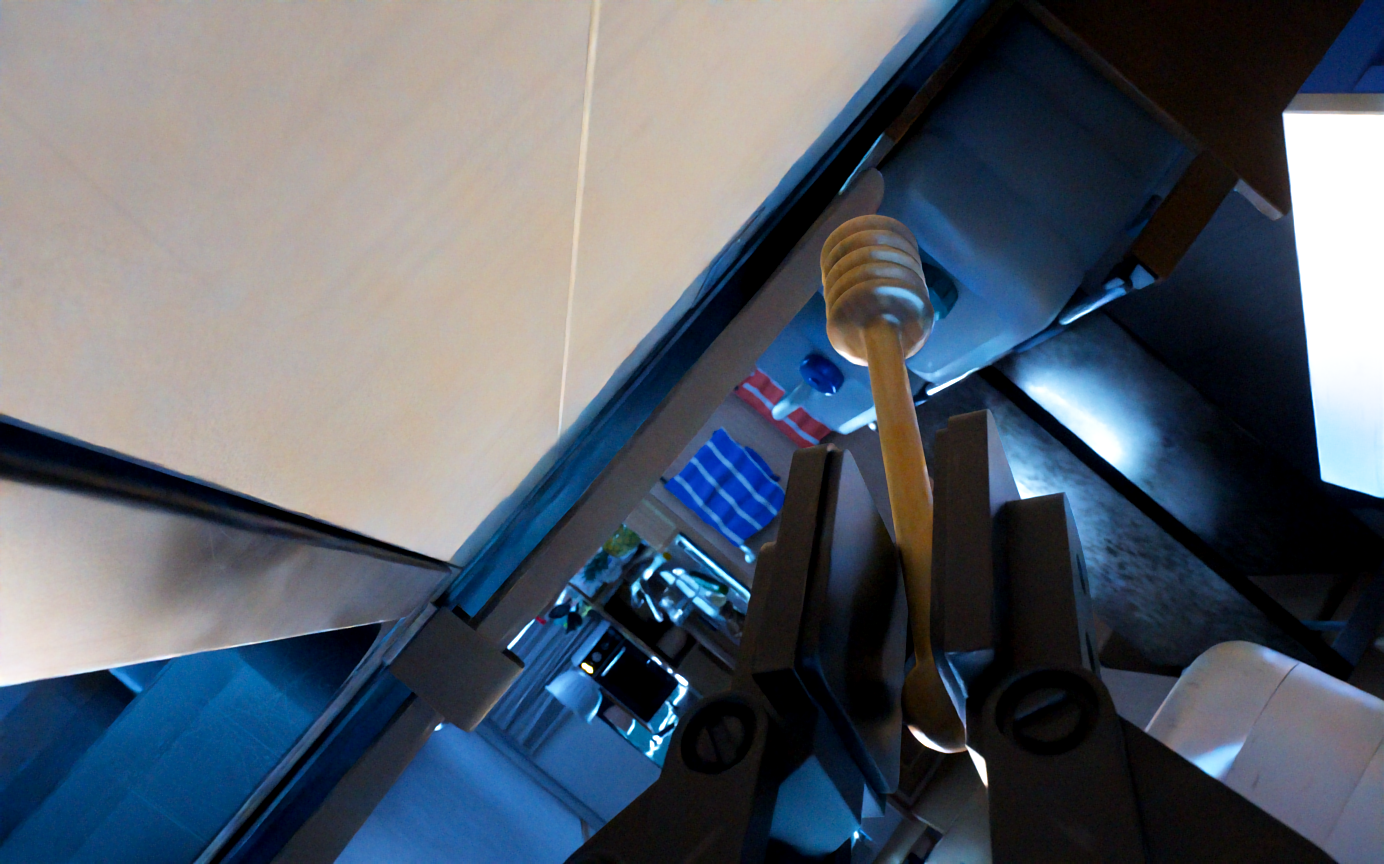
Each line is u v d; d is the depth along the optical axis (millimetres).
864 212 574
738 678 114
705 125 243
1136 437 2119
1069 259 917
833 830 108
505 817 3519
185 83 71
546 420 393
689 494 2733
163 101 71
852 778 111
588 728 4729
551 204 177
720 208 382
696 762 103
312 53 82
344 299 126
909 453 150
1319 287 551
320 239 108
